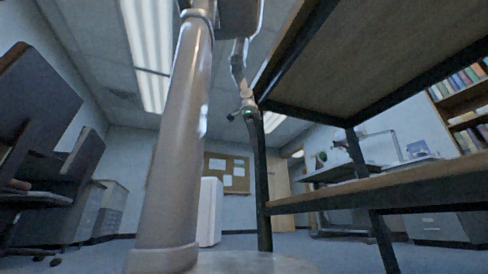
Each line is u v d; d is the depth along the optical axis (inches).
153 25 81.21
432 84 29.81
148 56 96.11
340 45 25.91
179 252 10.22
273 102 37.07
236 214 168.68
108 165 145.82
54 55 85.83
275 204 23.98
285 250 64.72
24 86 29.79
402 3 21.03
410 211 30.06
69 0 71.88
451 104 79.15
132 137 161.58
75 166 51.14
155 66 102.27
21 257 60.95
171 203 11.06
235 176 183.32
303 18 22.38
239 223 166.36
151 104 134.50
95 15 77.18
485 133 63.95
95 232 94.73
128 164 151.57
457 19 22.84
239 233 162.63
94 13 76.44
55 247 79.76
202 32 18.71
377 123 111.96
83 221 74.65
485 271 34.39
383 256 32.50
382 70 30.39
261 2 25.23
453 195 8.45
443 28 23.88
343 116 43.53
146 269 9.28
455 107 79.64
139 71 105.39
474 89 70.22
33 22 72.63
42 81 32.59
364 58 28.07
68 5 73.50
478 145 65.09
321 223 109.62
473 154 8.29
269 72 30.34
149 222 10.51
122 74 107.63
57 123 37.29
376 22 23.00
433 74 29.70
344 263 43.14
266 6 75.18
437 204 26.50
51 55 84.06
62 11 75.52
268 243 24.48
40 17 75.44
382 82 33.03
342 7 21.31
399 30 24.02
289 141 201.25
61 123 38.25
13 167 28.78
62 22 79.58
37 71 31.40
